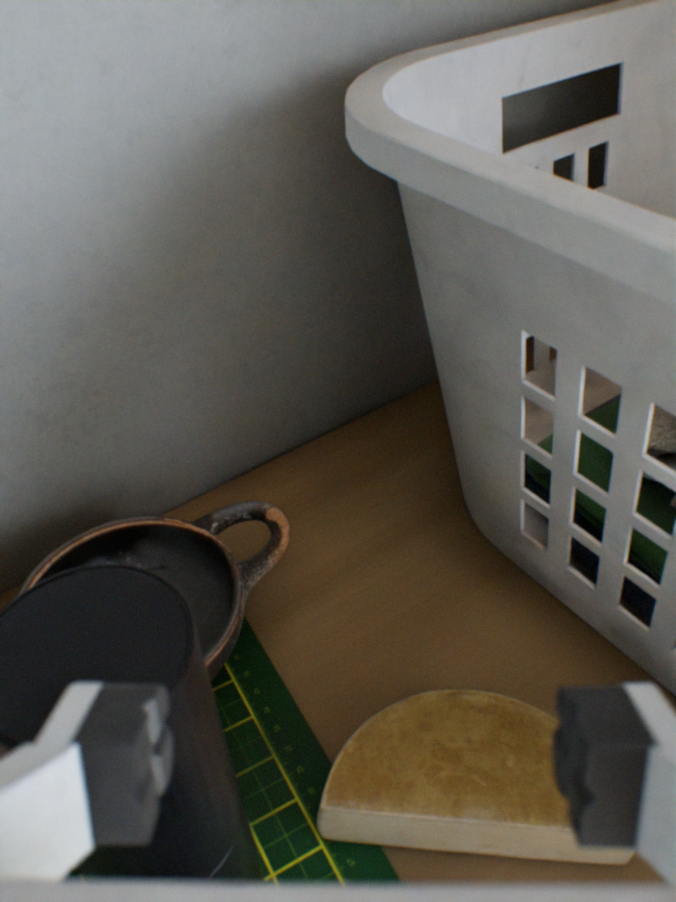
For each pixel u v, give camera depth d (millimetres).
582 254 259
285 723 399
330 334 536
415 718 368
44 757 104
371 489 533
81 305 414
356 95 361
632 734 106
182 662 200
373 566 480
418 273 404
